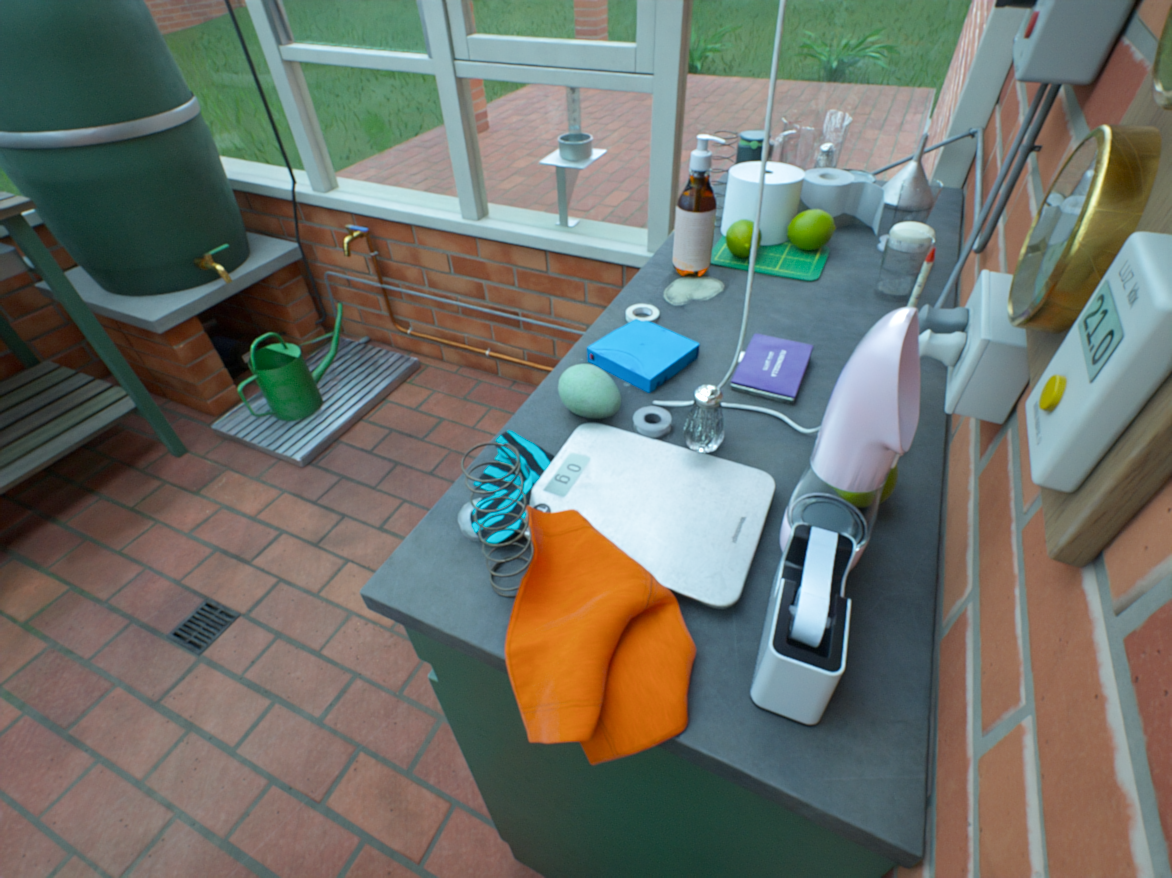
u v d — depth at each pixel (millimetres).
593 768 580
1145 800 215
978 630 411
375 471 1857
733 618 495
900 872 419
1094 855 227
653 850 665
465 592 521
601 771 575
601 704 426
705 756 422
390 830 1141
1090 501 268
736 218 994
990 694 359
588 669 431
